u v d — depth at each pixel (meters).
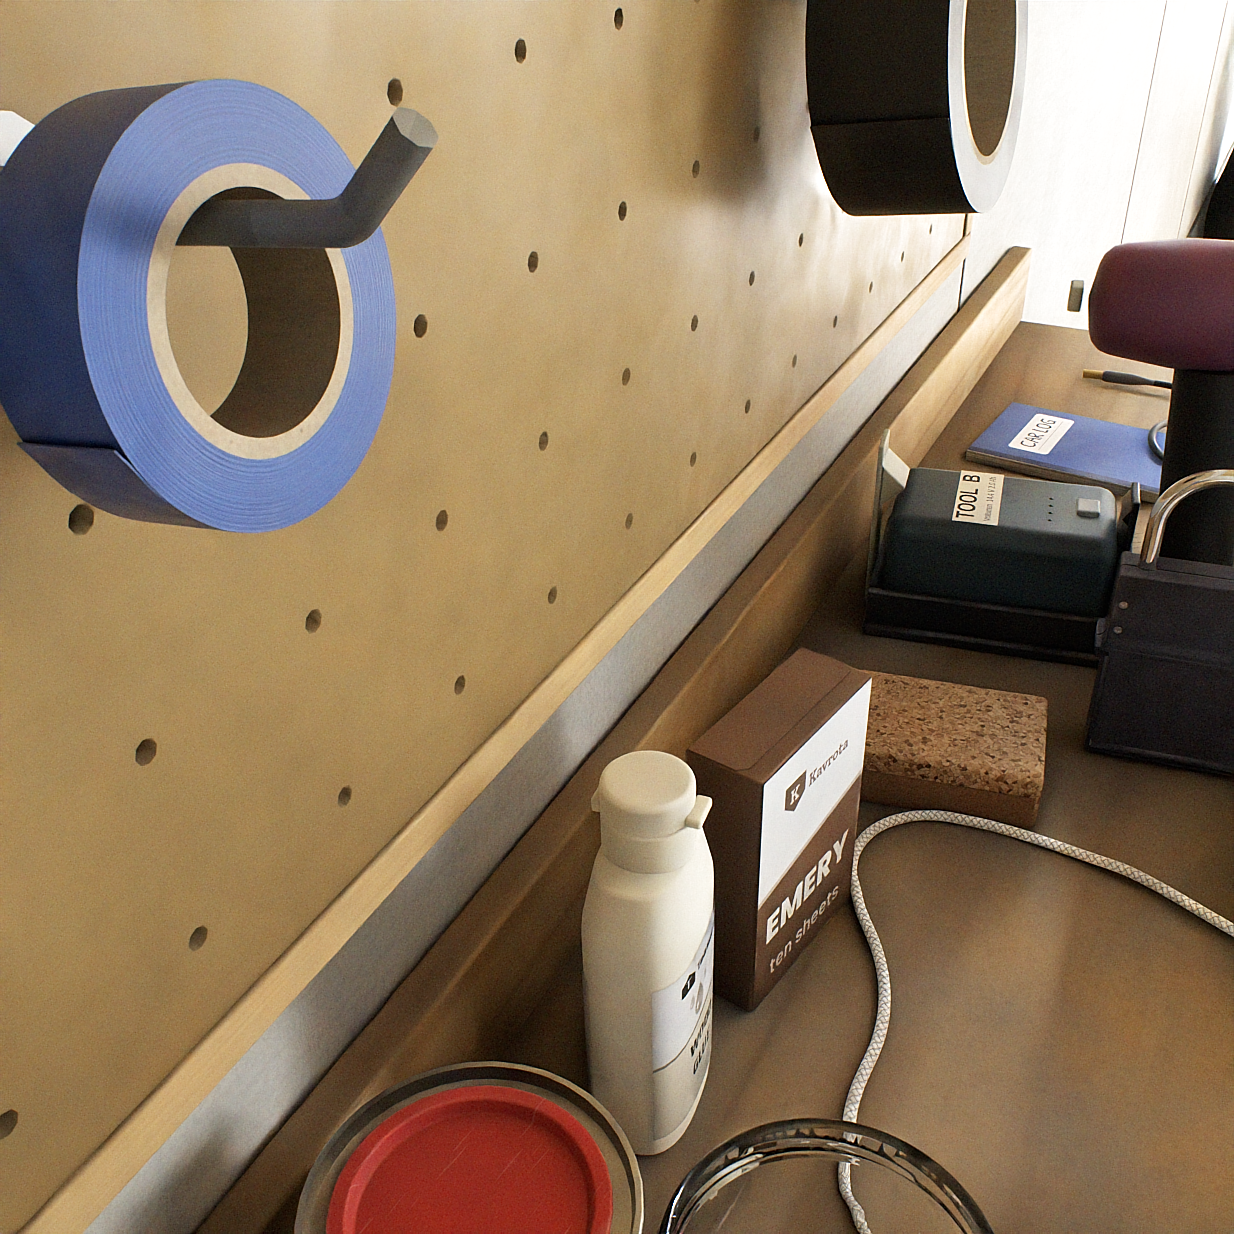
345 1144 0.337
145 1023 0.276
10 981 0.239
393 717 0.336
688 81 0.403
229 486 0.184
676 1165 0.427
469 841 0.443
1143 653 0.565
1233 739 0.572
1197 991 0.483
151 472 0.171
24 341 0.164
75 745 0.240
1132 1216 0.409
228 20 0.232
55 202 0.161
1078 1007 0.478
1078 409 0.921
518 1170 0.330
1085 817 0.564
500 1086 0.348
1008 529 0.646
